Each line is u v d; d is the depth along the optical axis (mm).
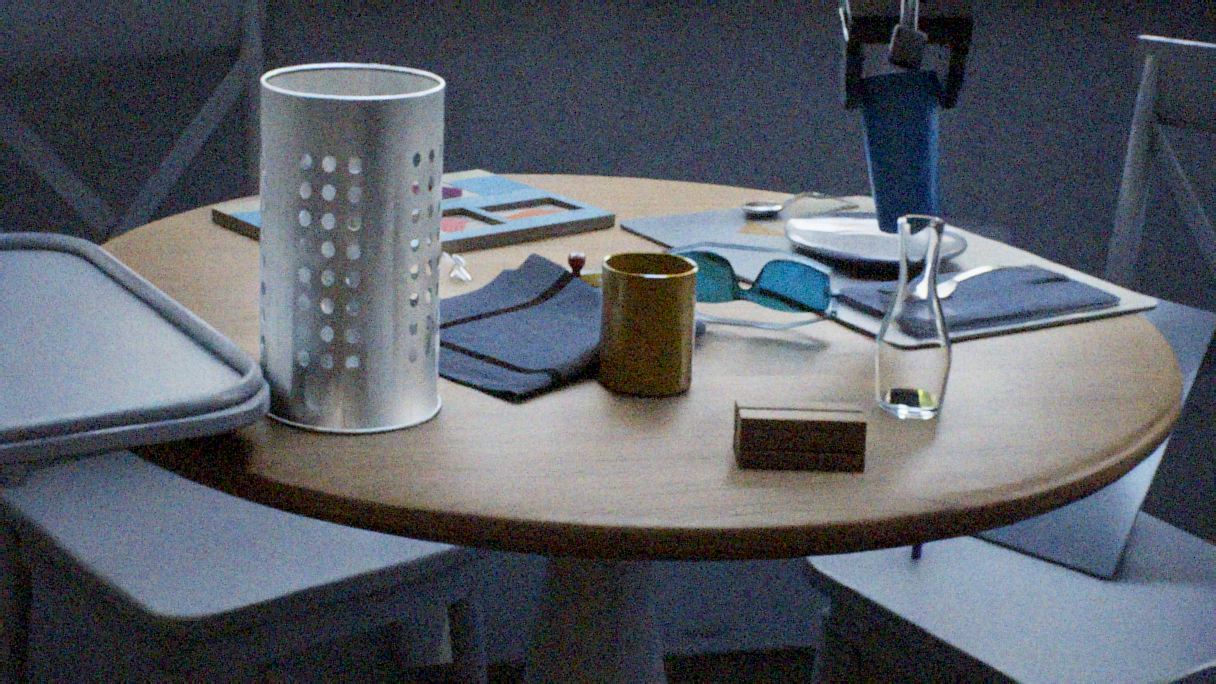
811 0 2532
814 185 2583
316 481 1273
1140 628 1927
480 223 1869
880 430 1401
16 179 2368
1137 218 2212
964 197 2630
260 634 1942
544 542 1239
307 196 1420
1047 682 1812
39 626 2486
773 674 2713
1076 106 2638
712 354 1546
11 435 1196
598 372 1472
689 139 2536
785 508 1258
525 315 1600
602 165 2519
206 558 1984
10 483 2122
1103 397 1492
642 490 1275
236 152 2419
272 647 1955
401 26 2431
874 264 1755
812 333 1610
